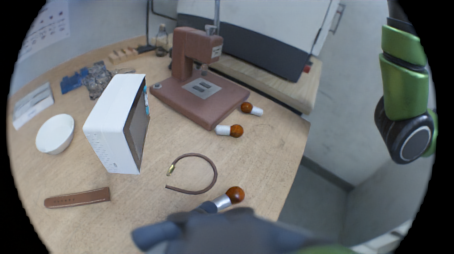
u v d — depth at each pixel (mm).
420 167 401
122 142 142
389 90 136
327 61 782
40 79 245
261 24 372
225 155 242
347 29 616
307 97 394
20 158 130
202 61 271
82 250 100
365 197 824
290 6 306
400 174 568
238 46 443
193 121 277
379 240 533
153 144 231
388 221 467
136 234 62
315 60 754
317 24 296
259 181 219
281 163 249
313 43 325
